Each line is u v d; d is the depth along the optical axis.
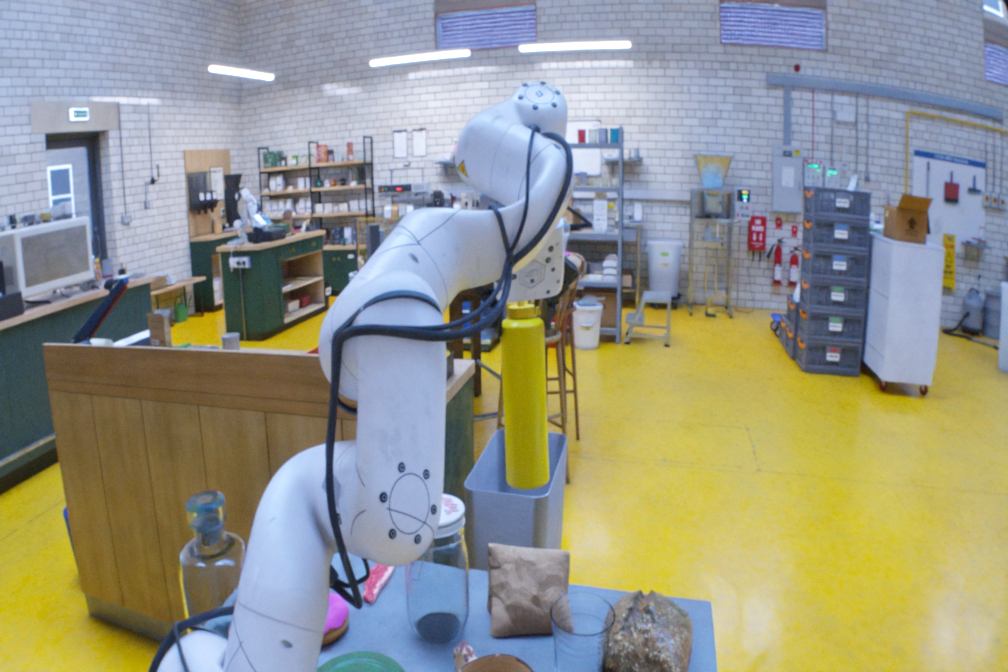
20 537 3.428
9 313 3.926
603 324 6.899
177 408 2.281
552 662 1.002
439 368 0.551
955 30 6.523
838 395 5.085
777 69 7.635
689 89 8.112
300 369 2.063
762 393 5.211
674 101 8.218
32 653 2.500
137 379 2.323
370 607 1.158
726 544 3.138
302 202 10.177
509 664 0.831
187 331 8.411
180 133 9.006
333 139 10.001
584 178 6.661
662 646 0.896
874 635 2.355
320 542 0.588
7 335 3.941
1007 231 6.804
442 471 0.553
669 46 8.073
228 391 2.182
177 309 8.952
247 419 2.179
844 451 4.044
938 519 3.098
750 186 8.111
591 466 4.084
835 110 7.443
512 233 0.648
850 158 7.530
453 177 9.501
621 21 7.558
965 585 2.520
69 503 2.634
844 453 4.015
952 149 6.925
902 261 4.722
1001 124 6.505
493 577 1.091
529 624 1.058
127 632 2.676
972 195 6.925
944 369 5.684
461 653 0.847
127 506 2.493
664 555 3.098
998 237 6.883
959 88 6.692
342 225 10.270
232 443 2.225
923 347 4.791
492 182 0.711
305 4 9.651
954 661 2.101
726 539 3.181
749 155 8.026
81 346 2.399
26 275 4.127
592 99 8.588
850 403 4.893
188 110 9.126
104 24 7.336
